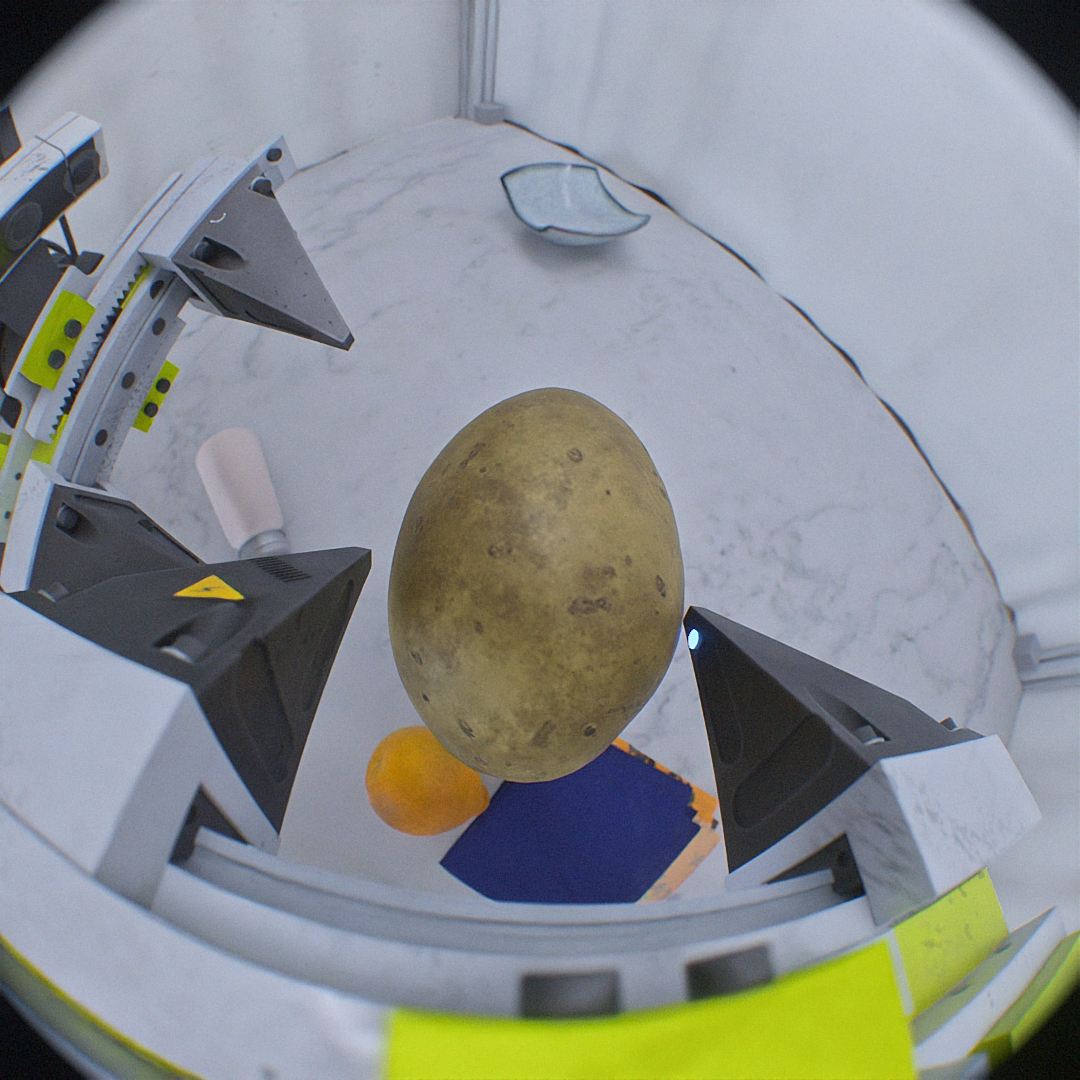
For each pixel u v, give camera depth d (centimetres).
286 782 5.5
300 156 42.7
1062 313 14.9
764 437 36.9
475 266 39.4
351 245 39.5
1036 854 15.7
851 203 27.7
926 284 27.6
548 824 26.0
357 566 8.5
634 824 26.5
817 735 5.2
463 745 8.3
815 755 5.1
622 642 7.6
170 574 5.3
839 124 21.7
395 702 28.3
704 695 8.7
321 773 26.3
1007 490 31.2
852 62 14.6
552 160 47.9
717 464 35.5
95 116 13.1
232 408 33.0
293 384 34.0
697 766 28.8
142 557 8.6
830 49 14.9
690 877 26.3
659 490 9.6
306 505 31.3
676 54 26.3
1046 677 29.1
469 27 33.4
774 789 5.8
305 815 25.2
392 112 44.6
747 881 5.3
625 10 23.5
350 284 37.7
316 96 34.2
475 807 22.8
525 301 38.5
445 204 42.6
